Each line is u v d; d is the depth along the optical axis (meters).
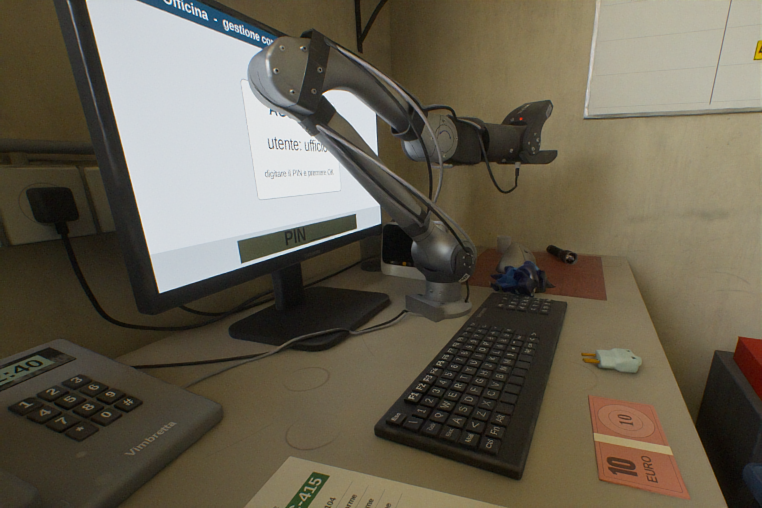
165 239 0.388
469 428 0.352
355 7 1.023
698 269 1.097
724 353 1.113
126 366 0.400
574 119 1.098
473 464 0.327
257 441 0.362
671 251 1.108
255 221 0.501
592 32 1.021
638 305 0.710
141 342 0.608
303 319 0.614
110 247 0.553
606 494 0.302
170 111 0.381
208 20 0.410
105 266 0.550
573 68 1.061
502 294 0.730
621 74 1.014
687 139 1.016
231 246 0.468
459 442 0.335
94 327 0.546
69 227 0.469
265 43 0.488
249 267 0.500
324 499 0.296
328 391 0.442
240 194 0.473
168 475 0.322
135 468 0.305
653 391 0.440
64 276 0.507
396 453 0.346
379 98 0.498
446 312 0.645
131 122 0.348
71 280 0.515
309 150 0.592
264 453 0.347
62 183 0.458
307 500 0.295
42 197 0.425
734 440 0.943
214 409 0.380
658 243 1.115
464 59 1.157
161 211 0.382
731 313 1.100
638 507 0.291
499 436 0.341
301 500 0.295
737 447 0.923
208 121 0.422
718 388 1.076
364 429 0.378
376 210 0.827
